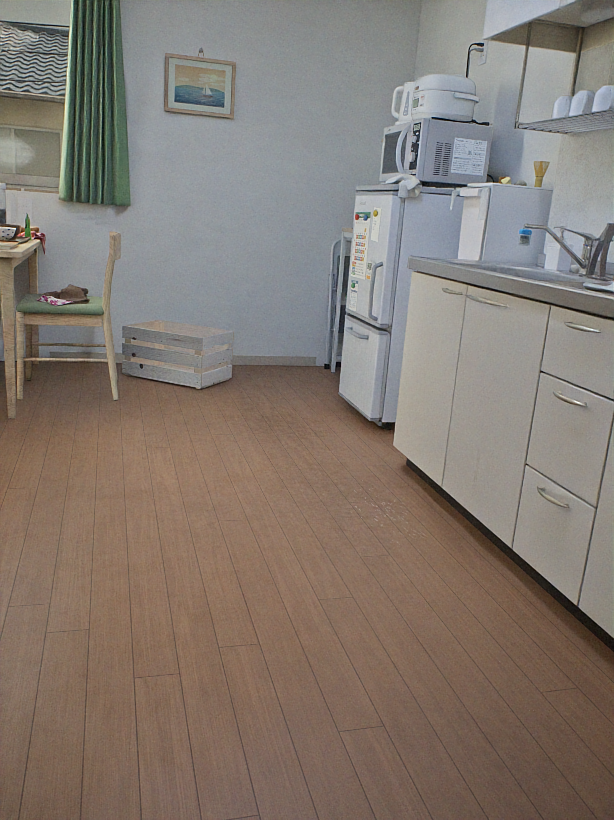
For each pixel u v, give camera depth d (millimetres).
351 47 4092
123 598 1744
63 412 3187
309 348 4513
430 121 2953
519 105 2517
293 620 1706
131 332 3845
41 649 1526
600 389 1621
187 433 3028
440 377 2404
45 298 3298
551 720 1426
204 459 2735
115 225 4022
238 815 1148
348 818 1158
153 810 1145
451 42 3765
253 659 1547
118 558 1935
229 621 1681
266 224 4237
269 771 1242
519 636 1711
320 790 1210
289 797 1190
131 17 3767
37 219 3911
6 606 1673
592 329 1621
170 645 1573
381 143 4284
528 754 1329
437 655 1611
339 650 1602
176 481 2499
